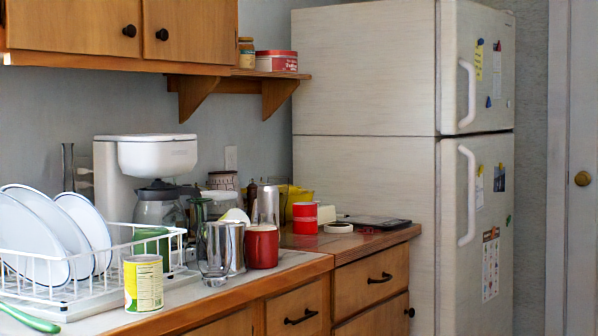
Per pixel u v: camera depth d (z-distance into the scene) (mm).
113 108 2103
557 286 3100
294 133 2750
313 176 2717
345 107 2624
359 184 2613
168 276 1670
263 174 2753
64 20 1539
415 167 2491
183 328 1487
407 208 2517
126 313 1402
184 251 1845
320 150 2693
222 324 1578
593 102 2988
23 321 1304
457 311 2474
